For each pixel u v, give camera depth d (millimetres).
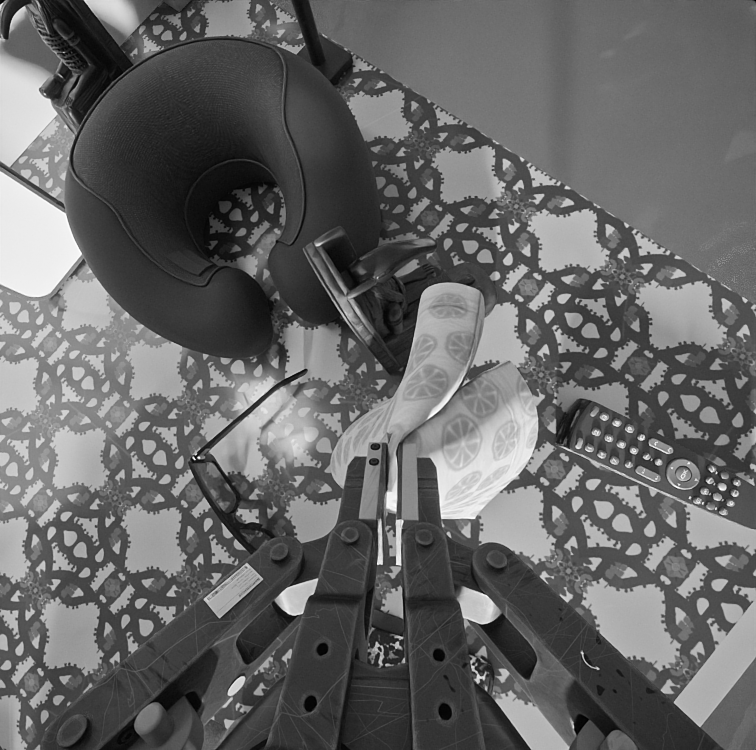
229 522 351
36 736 398
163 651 83
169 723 76
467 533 374
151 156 363
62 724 72
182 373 437
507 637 101
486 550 101
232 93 345
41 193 420
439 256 418
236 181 441
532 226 410
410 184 435
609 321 386
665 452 343
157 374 441
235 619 88
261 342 388
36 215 425
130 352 449
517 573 96
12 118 483
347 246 228
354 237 353
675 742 68
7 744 401
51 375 458
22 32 436
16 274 438
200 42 347
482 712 73
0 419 459
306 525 395
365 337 252
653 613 344
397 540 117
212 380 431
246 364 429
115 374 448
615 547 356
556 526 365
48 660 408
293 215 357
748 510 330
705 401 364
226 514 357
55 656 408
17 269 436
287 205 365
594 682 76
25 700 405
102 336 457
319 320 387
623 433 352
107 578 413
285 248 354
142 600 405
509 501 373
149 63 349
